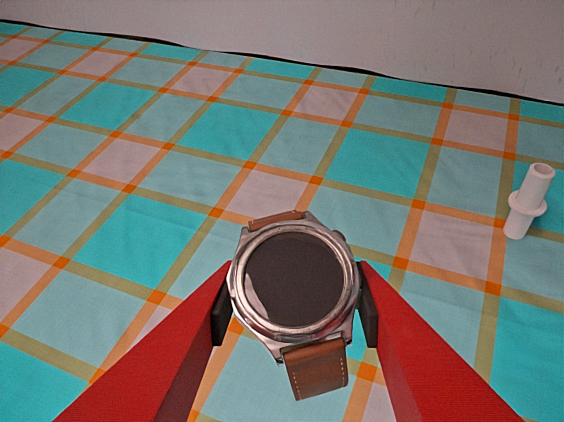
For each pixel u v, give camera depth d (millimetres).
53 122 566
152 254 407
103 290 382
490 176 453
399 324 82
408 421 63
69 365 336
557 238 393
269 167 481
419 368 67
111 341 348
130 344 346
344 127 523
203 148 510
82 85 626
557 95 529
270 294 96
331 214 428
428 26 529
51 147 529
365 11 556
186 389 72
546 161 464
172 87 607
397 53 568
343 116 538
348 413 301
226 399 312
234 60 649
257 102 569
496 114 525
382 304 91
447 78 567
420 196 438
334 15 572
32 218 448
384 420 297
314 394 101
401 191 445
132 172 488
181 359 70
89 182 481
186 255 404
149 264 399
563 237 394
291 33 612
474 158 473
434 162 472
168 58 666
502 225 407
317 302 95
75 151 520
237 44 658
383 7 541
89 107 585
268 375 323
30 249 419
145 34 719
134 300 373
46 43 730
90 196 465
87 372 331
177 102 580
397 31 550
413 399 60
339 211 431
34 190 477
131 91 606
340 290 96
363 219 422
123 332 353
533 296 355
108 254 410
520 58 521
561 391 302
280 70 622
